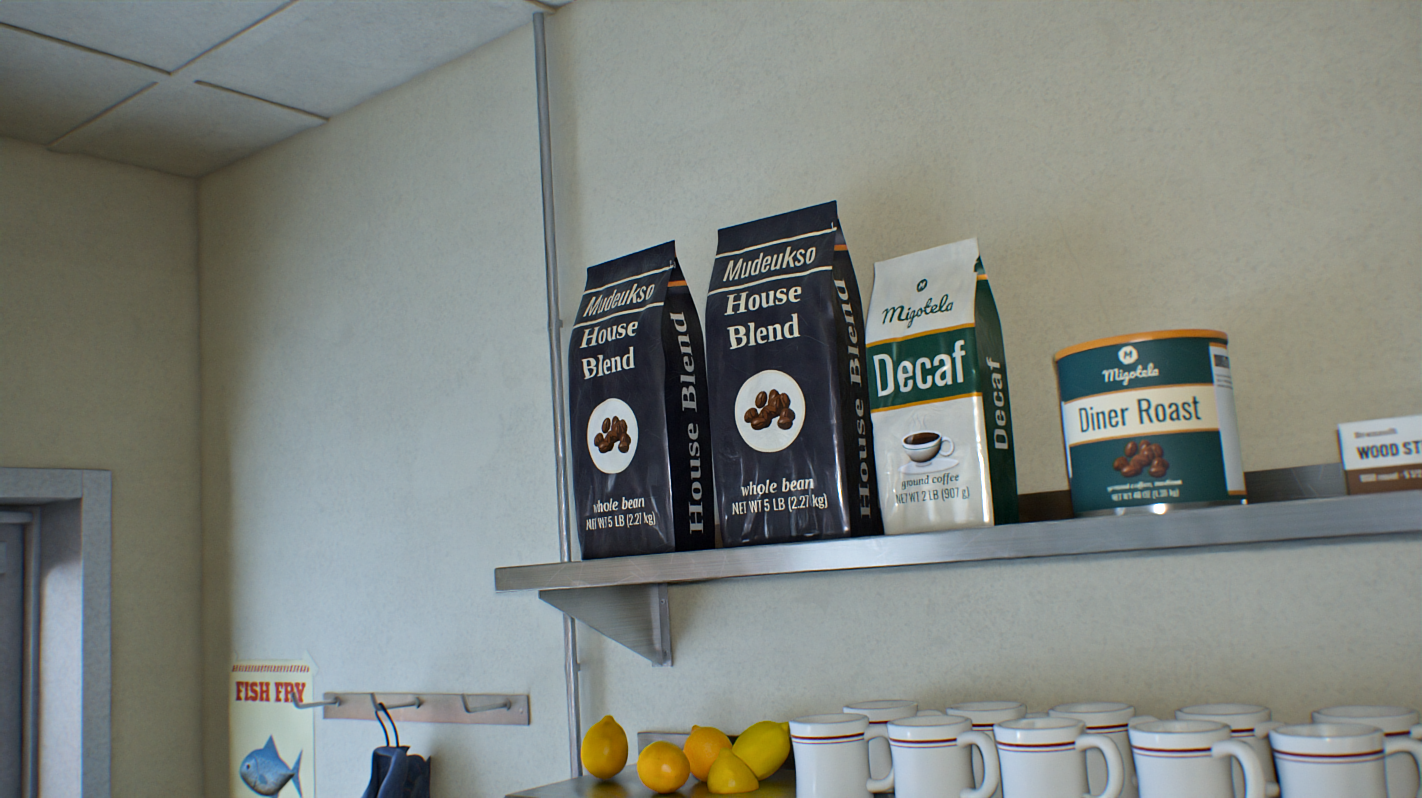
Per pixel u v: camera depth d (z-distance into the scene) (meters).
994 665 1.396
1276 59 1.250
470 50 2.054
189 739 2.403
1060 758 1.116
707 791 1.435
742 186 1.672
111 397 2.376
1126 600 1.308
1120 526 1.055
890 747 1.355
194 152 2.428
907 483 1.294
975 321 1.263
